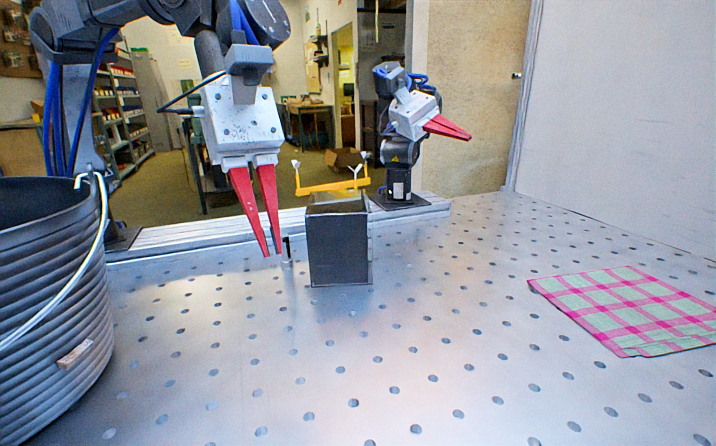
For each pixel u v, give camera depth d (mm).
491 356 436
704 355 425
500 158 2086
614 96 762
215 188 3272
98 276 400
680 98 646
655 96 684
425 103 653
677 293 537
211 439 345
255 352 458
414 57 1819
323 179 4311
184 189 4098
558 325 486
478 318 507
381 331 488
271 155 381
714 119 607
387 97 716
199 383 412
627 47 723
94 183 394
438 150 1922
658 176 699
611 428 341
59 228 327
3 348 302
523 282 593
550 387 389
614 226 800
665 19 651
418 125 655
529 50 926
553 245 721
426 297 562
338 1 4971
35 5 3489
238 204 3481
